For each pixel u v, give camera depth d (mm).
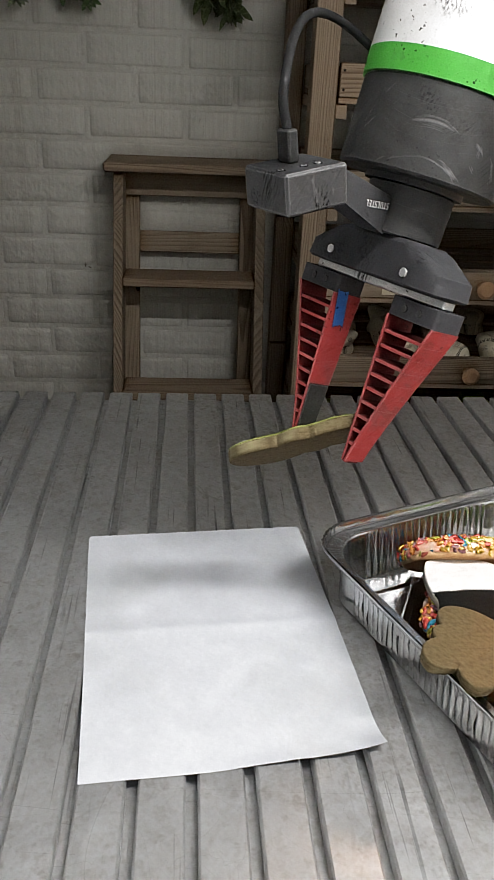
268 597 695
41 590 691
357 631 659
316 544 775
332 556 655
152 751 536
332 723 565
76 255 1933
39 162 1835
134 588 699
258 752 538
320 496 862
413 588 715
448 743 554
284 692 591
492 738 527
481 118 437
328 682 602
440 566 659
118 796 503
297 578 722
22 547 751
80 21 1711
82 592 691
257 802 515
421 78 435
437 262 462
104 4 1699
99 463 910
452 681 535
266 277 1983
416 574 735
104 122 1803
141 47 1740
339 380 1551
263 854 473
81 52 1740
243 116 1814
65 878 451
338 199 439
